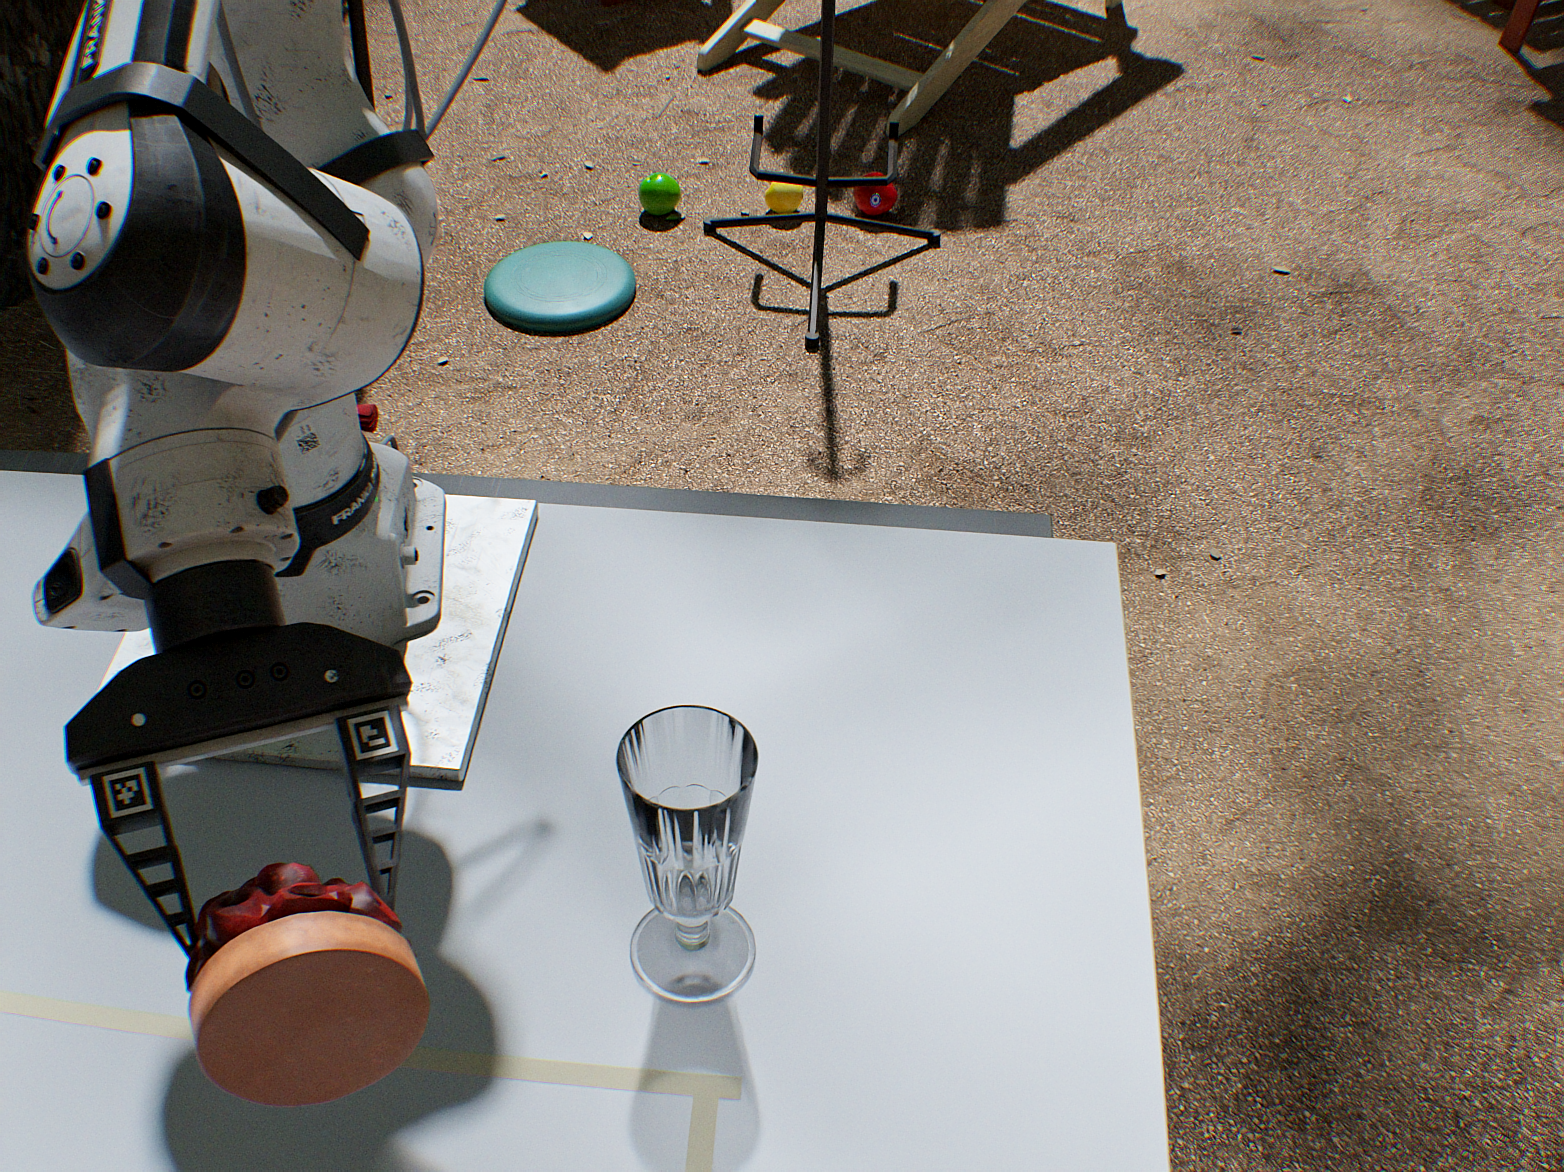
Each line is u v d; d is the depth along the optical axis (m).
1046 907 1.053
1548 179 3.421
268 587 0.714
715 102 3.500
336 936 0.632
